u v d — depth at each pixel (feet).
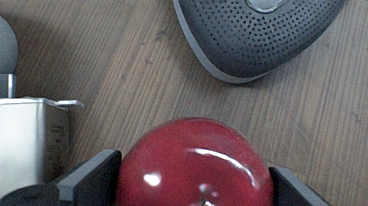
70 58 0.415
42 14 0.421
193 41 0.415
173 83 0.433
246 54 0.354
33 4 0.422
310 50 0.485
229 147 0.246
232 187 0.232
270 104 0.453
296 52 0.385
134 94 0.420
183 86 0.435
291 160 0.440
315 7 0.373
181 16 0.420
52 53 0.412
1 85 0.338
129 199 0.229
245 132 0.437
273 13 0.357
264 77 0.461
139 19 0.445
